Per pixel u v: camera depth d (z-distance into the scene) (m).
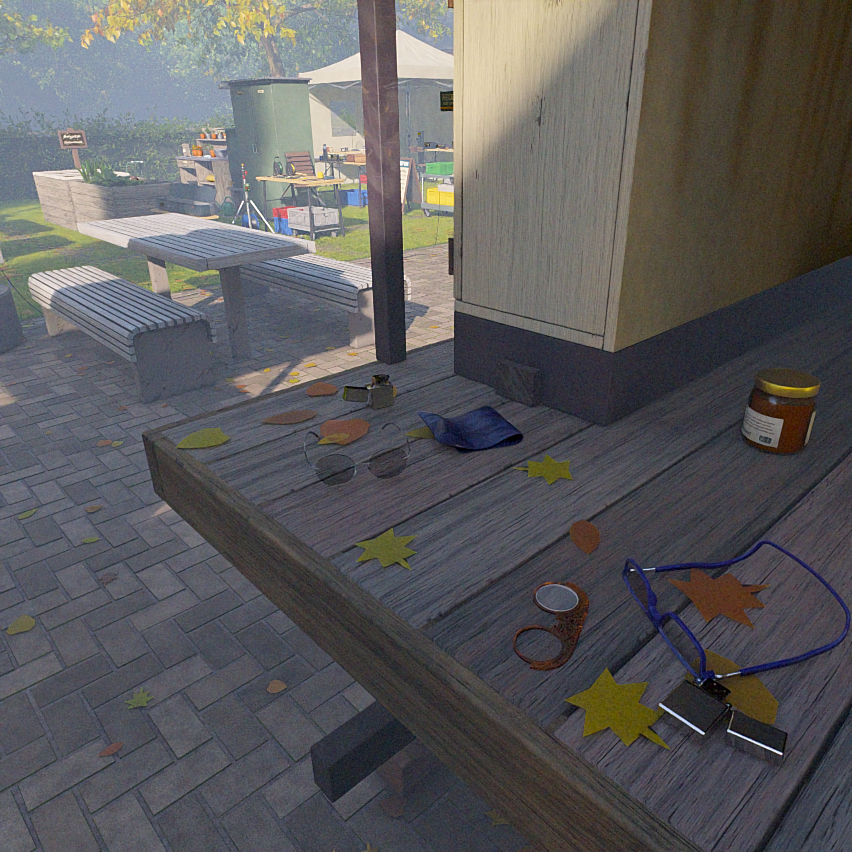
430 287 6.127
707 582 0.641
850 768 0.461
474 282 1.072
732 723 0.478
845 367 1.173
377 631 0.607
